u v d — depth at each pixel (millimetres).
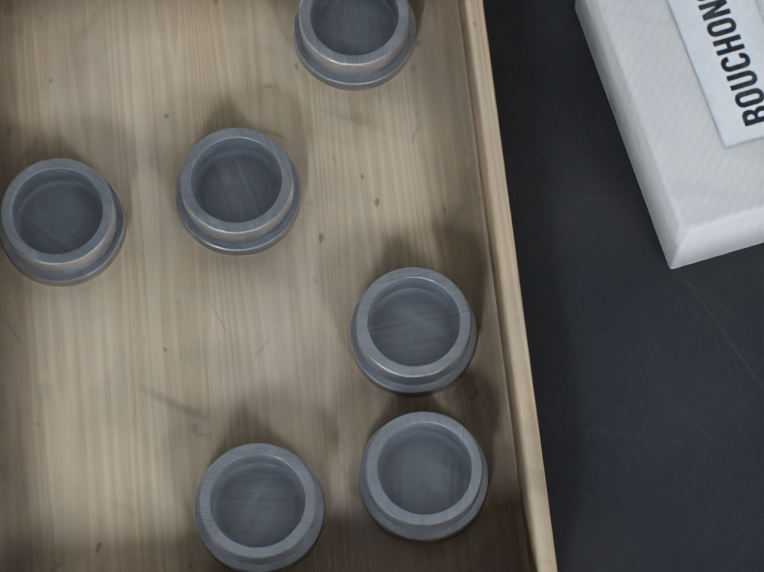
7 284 1267
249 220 1270
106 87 1303
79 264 1250
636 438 1245
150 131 1295
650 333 1263
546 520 1180
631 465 1240
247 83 1304
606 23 1235
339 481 1233
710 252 1264
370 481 1204
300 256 1272
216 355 1255
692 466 1240
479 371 1251
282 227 1267
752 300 1269
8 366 1253
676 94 1222
